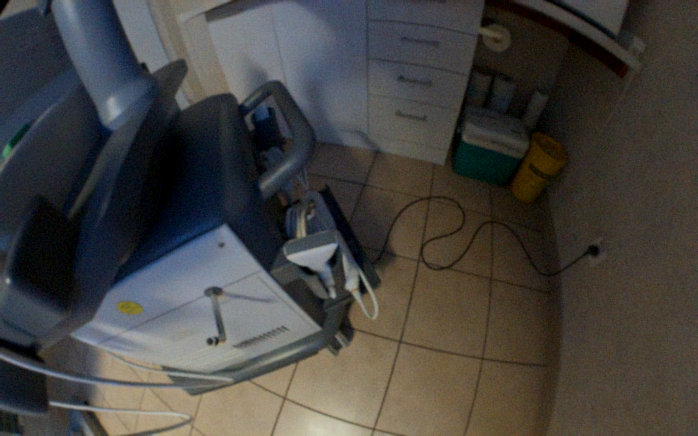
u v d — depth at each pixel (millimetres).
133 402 524
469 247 864
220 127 260
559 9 268
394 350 691
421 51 665
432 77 741
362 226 929
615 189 438
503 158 879
